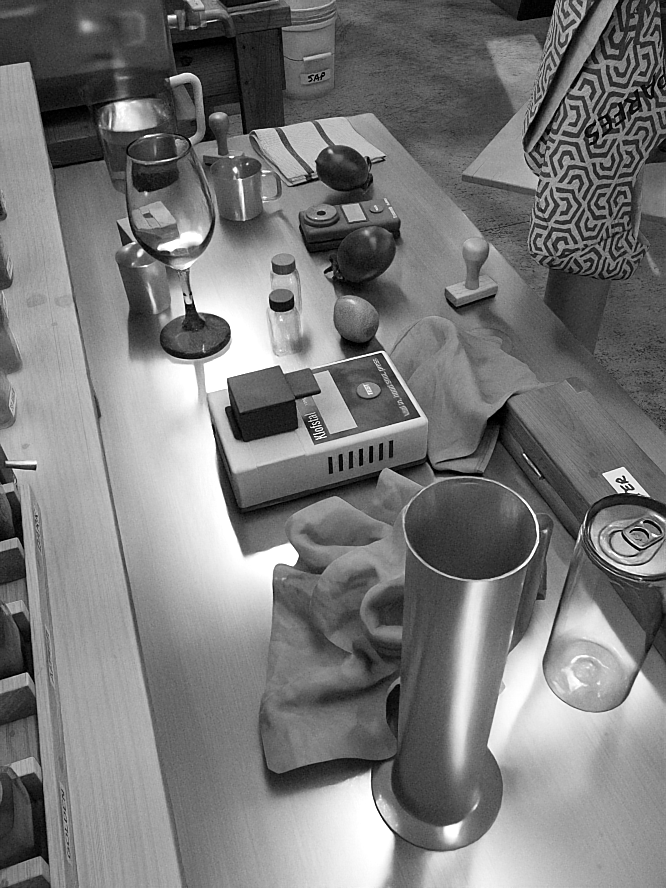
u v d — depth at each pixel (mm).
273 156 1131
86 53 1173
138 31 1175
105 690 401
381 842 493
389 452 684
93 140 1224
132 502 694
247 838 497
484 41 3922
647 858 481
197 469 720
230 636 598
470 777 459
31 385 569
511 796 509
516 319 859
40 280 663
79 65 1180
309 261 953
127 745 381
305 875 481
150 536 667
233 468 643
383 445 676
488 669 371
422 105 3418
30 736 377
